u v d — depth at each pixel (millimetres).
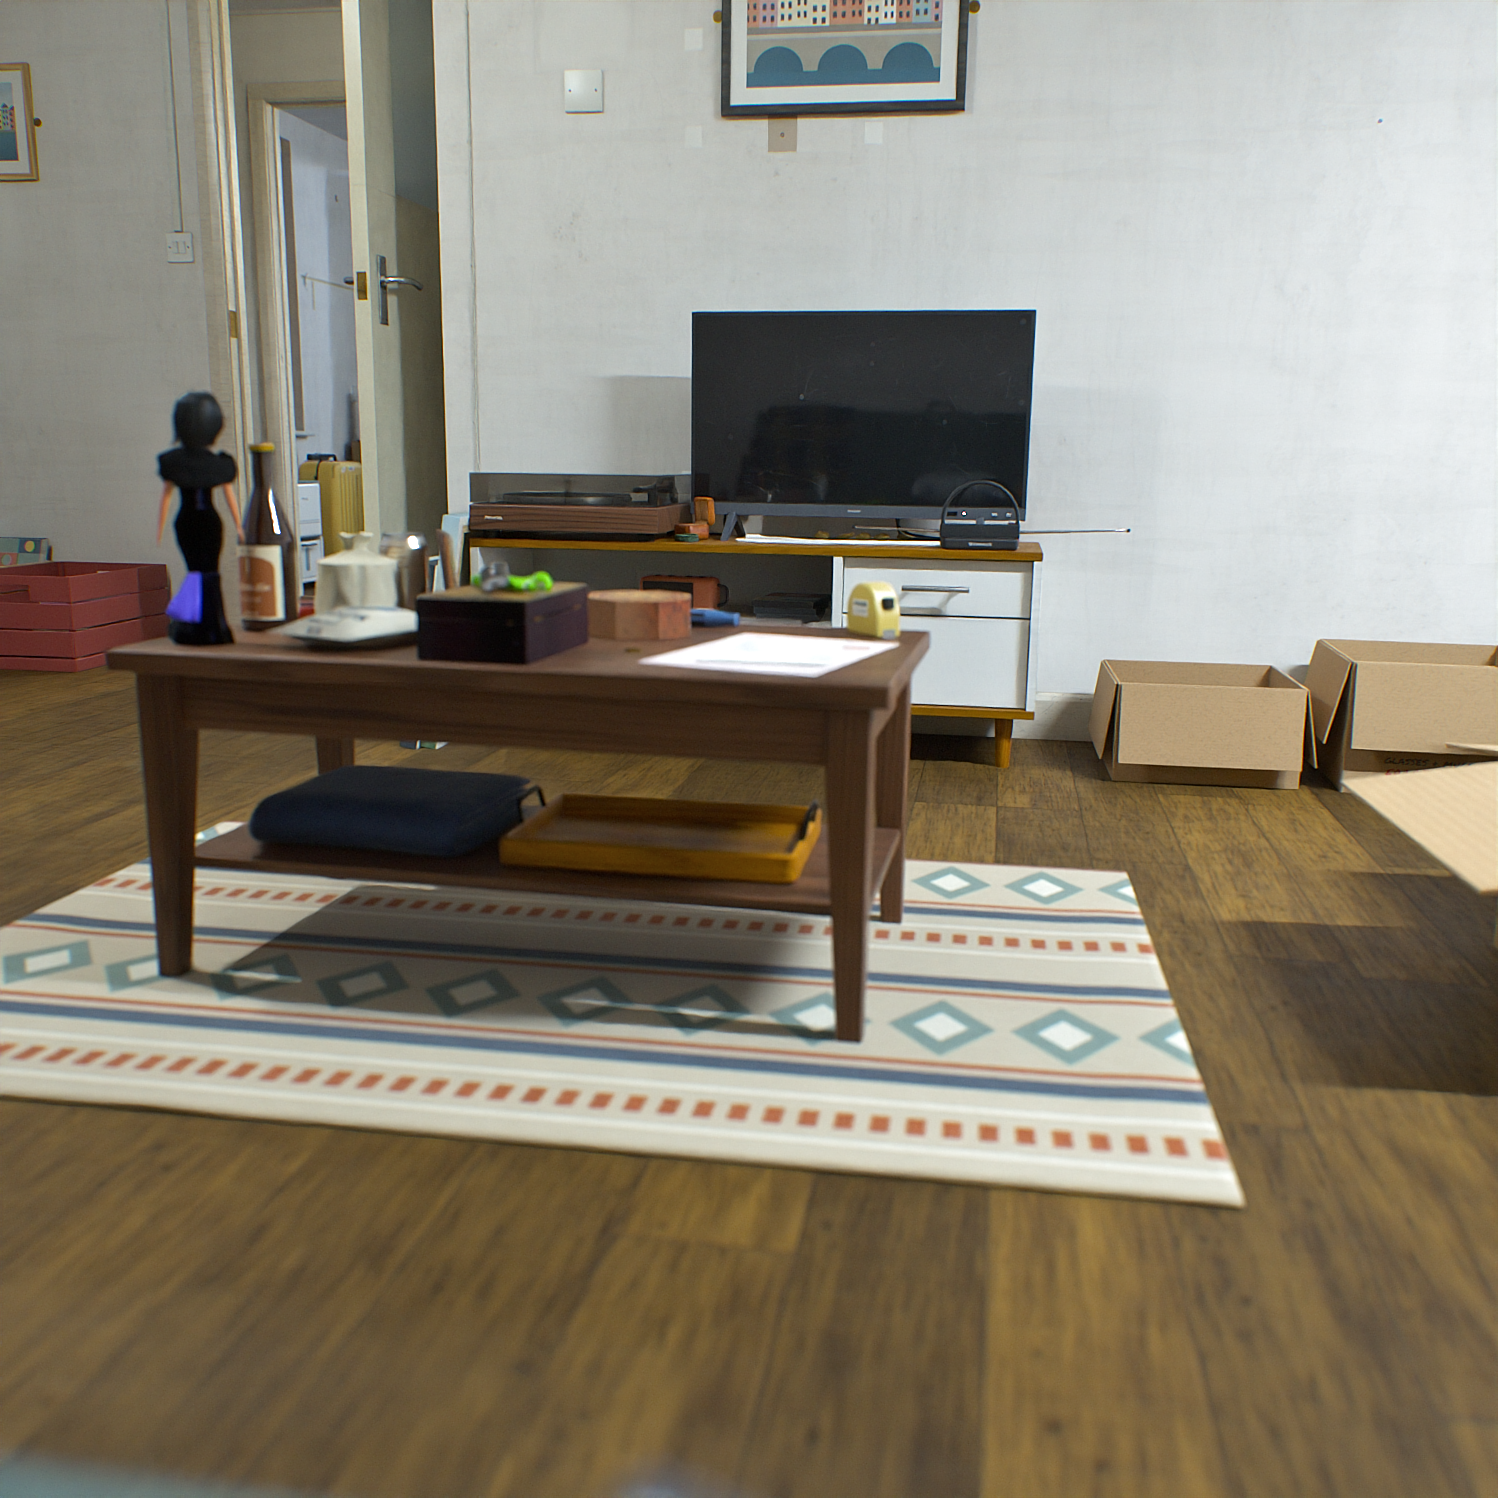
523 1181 1237
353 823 1707
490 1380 971
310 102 5657
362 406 3290
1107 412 3075
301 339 7550
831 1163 1262
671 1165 1269
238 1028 1545
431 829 1679
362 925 1885
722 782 2754
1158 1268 1118
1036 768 2920
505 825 1830
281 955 1769
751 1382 973
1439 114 2853
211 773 2767
